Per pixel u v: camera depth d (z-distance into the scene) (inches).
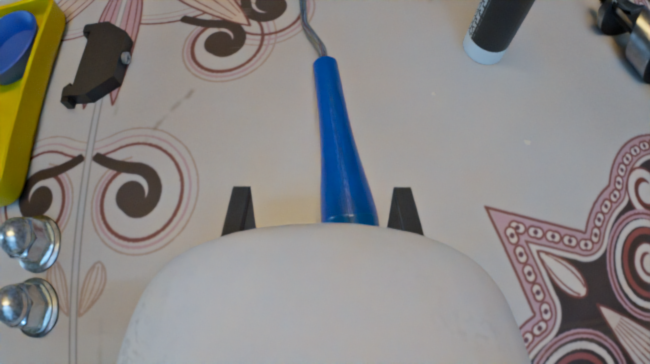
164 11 8.07
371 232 2.53
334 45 7.66
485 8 6.37
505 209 6.54
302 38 7.73
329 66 6.94
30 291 5.56
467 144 6.94
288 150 6.92
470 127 7.05
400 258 2.33
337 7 8.00
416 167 6.80
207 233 6.44
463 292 2.26
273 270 2.19
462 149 6.91
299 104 7.22
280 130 7.05
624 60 7.65
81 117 7.22
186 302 2.15
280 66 7.50
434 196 6.63
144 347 2.04
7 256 6.26
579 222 6.43
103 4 8.25
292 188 6.69
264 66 7.51
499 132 7.02
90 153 6.95
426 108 7.18
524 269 6.19
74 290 6.09
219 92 7.33
